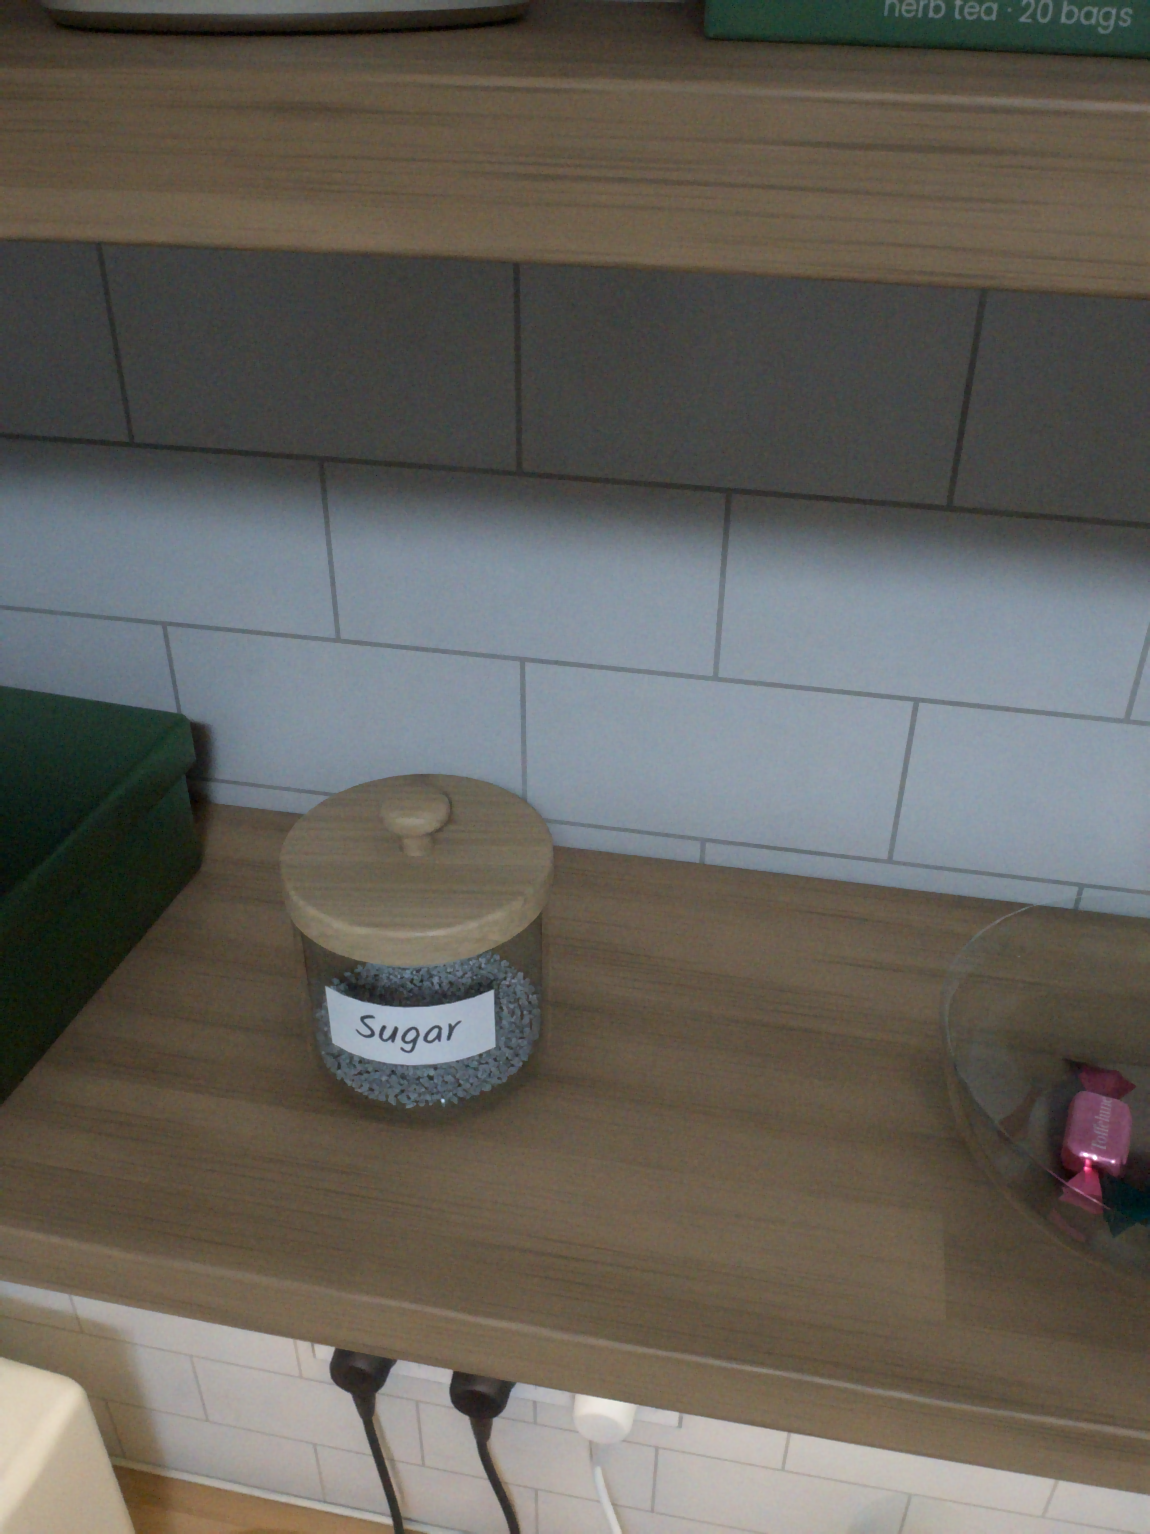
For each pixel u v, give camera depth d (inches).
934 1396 13.81
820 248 7.98
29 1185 16.00
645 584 19.23
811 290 16.61
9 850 17.04
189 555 20.46
